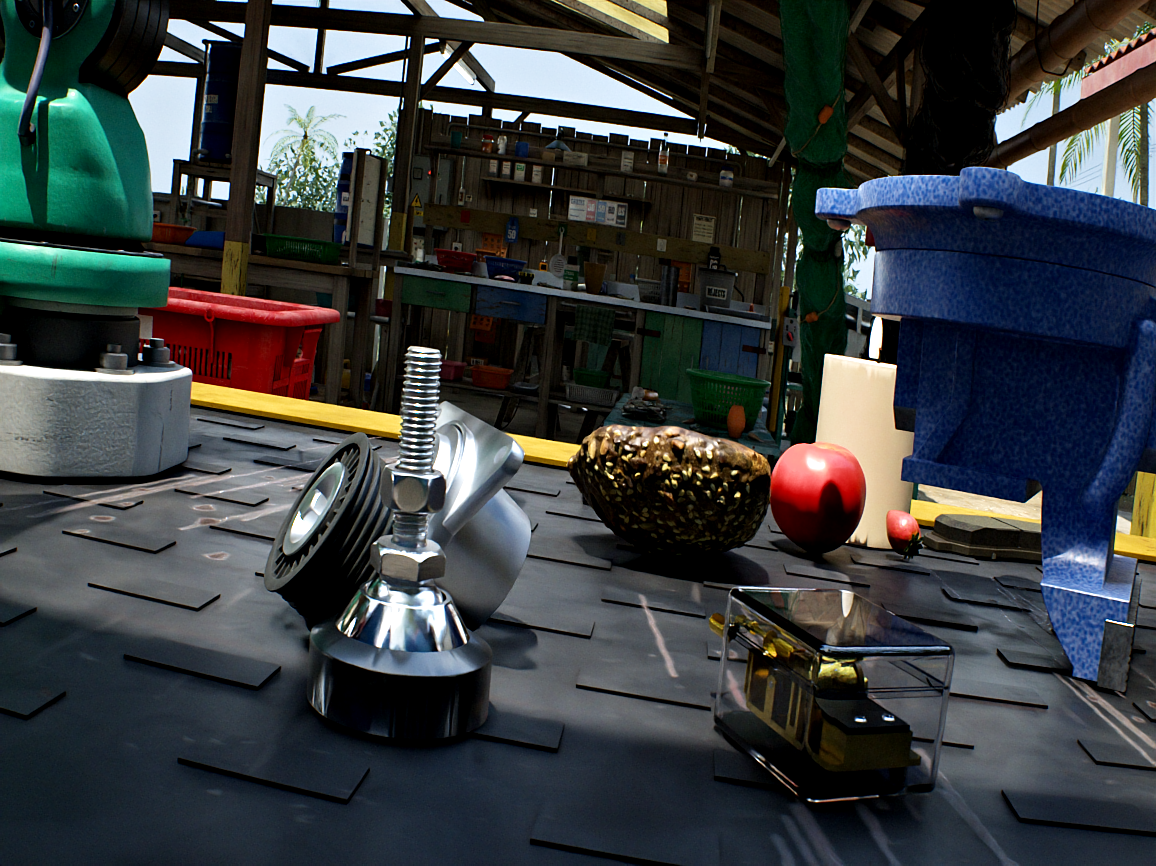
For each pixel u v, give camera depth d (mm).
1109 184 8460
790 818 314
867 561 689
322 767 297
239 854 247
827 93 3221
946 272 505
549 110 10178
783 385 6793
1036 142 3059
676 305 7345
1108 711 447
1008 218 478
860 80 6497
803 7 3027
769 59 7126
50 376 551
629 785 322
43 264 559
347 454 420
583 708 378
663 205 10109
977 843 309
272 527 548
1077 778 367
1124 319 488
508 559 415
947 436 538
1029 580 708
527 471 843
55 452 557
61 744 280
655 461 568
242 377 1877
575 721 365
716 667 444
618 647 451
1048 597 487
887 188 524
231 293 4804
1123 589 494
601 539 648
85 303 574
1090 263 480
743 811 314
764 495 578
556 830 284
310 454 772
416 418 340
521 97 10191
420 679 324
